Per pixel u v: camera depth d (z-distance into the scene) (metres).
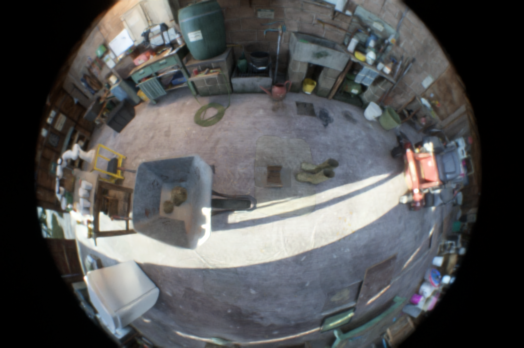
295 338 0.729
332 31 0.885
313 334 0.729
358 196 1.324
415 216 1.152
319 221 1.263
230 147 1.501
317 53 1.025
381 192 1.325
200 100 1.749
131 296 0.493
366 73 0.971
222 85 1.594
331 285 1.019
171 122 1.647
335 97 1.711
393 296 0.700
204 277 1.082
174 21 0.611
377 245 1.117
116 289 0.395
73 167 1.069
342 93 1.692
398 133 1.639
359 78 1.099
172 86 1.587
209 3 0.461
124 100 1.447
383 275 0.932
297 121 1.608
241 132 1.561
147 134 1.610
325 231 1.229
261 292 1.039
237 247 1.199
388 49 0.672
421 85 0.765
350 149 1.501
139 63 0.989
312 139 1.534
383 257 1.044
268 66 1.639
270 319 0.898
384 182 1.363
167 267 1.084
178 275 1.064
